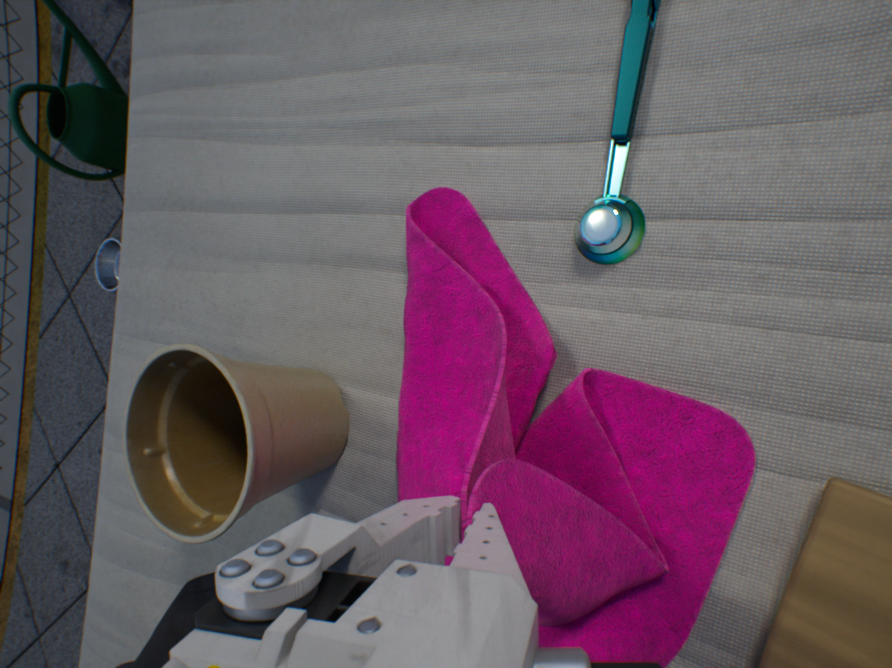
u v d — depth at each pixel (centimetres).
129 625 43.1
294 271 35.7
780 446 22.7
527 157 27.9
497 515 18.2
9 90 191.3
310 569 12.7
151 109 41.1
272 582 12.1
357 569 14.6
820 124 22.1
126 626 43.2
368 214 32.8
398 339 31.8
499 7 28.7
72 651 190.0
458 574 12.9
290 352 36.0
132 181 42.8
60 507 195.1
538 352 26.3
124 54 175.2
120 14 175.6
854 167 21.6
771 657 21.9
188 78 39.4
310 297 35.1
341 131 33.8
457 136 29.9
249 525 37.8
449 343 28.7
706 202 24.0
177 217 40.6
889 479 21.1
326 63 34.3
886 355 21.1
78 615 188.9
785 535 22.7
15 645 206.3
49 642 196.6
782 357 22.7
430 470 28.3
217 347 39.2
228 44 38.1
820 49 22.1
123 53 175.4
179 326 40.7
